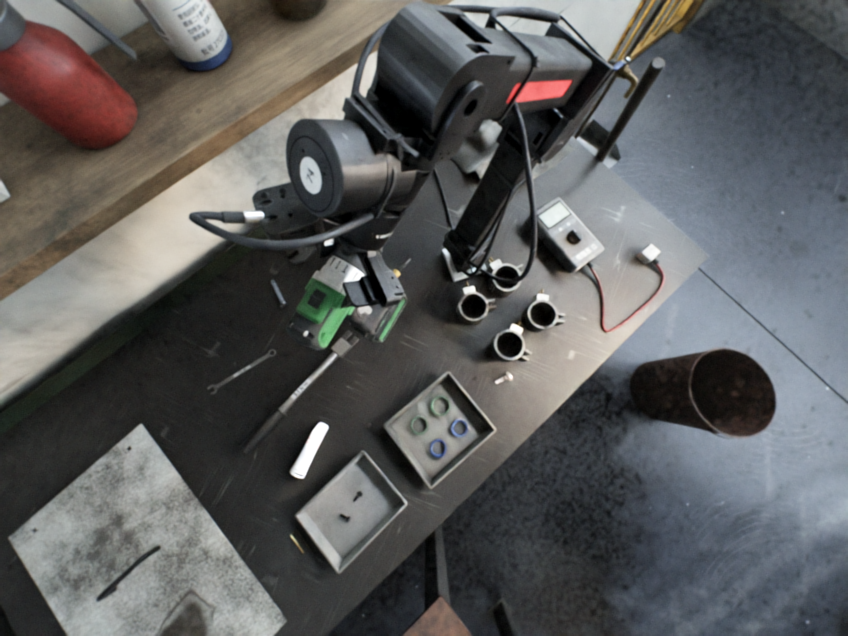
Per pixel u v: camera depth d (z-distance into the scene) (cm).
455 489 65.3
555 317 68.6
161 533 62.8
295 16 38.4
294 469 63.4
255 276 75.8
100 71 31.8
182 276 74.5
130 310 71.6
